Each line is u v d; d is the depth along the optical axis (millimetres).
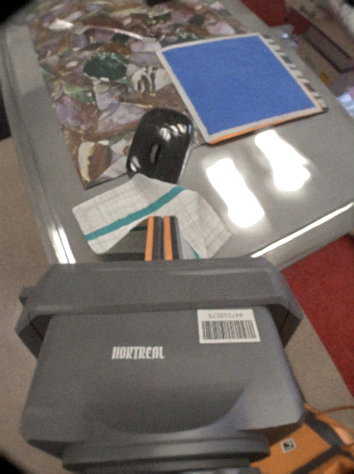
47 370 68
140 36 390
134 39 391
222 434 55
